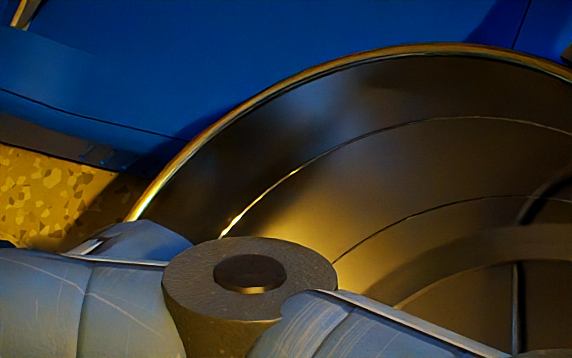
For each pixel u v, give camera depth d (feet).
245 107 0.712
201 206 0.747
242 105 0.713
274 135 0.736
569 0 0.905
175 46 0.996
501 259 0.892
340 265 0.864
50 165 1.126
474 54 0.670
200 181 0.734
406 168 0.796
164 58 0.996
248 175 0.753
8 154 1.149
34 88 1.021
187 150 0.717
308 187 0.787
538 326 0.873
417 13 0.925
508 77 0.677
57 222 1.103
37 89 1.020
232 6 0.988
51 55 1.026
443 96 0.719
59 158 1.125
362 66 0.697
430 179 0.810
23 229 1.114
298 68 0.947
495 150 0.770
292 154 0.756
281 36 0.962
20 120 1.038
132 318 0.423
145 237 0.527
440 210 0.846
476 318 0.892
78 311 0.427
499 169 0.793
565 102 0.671
